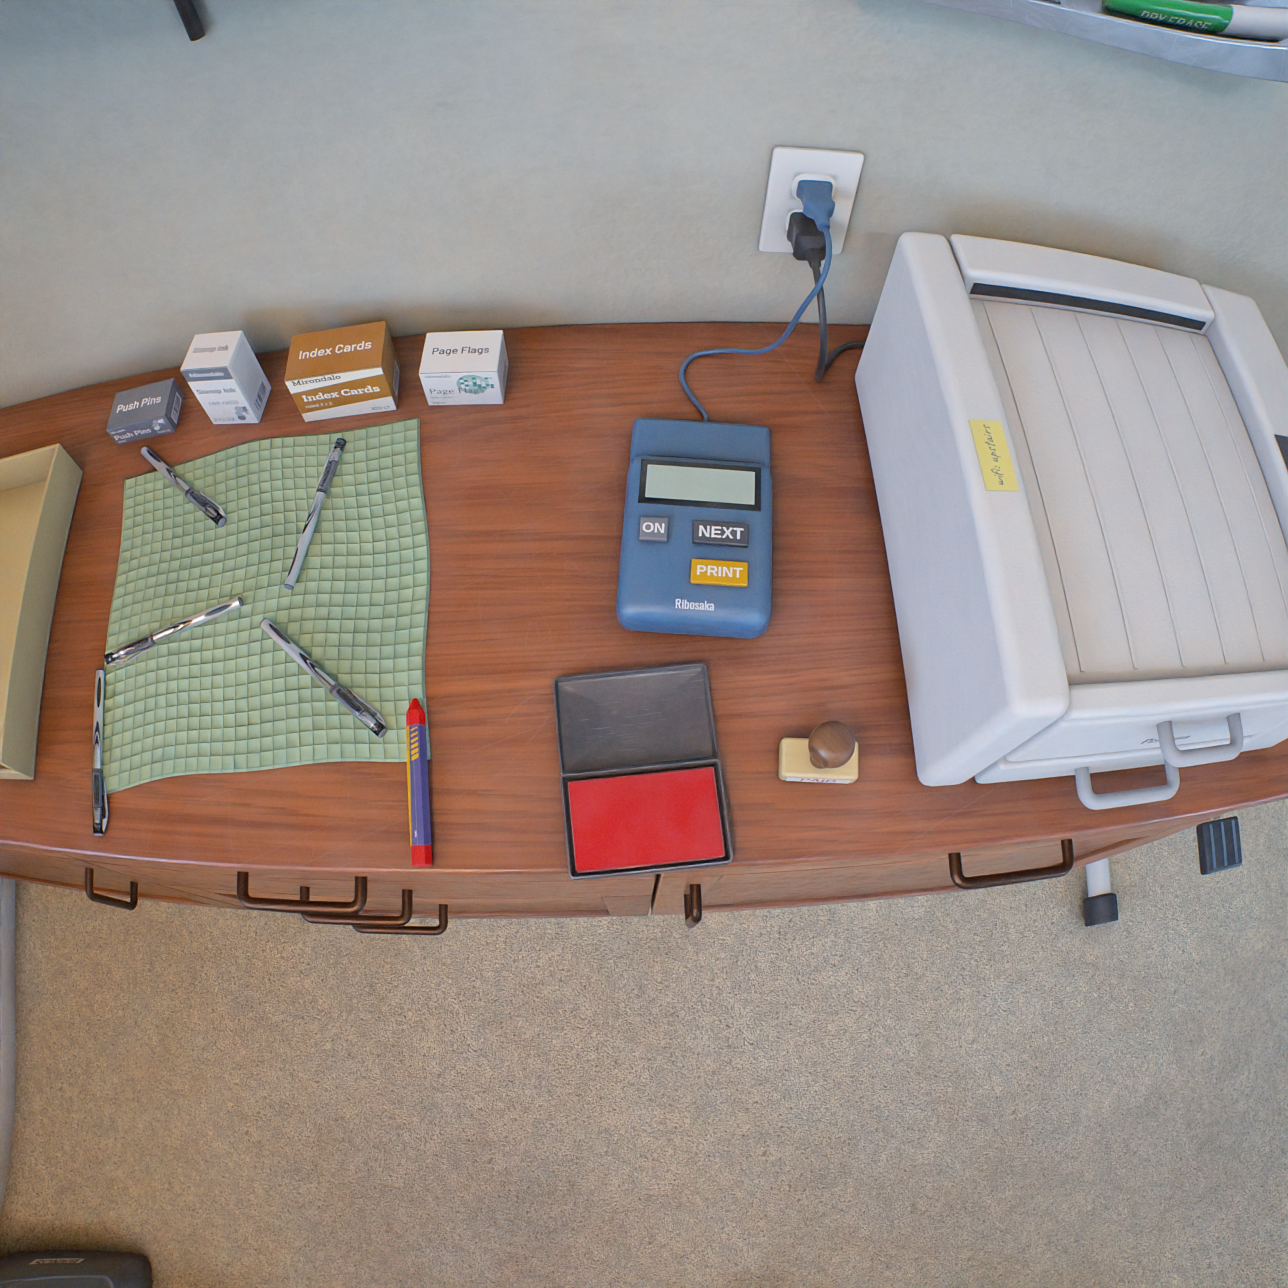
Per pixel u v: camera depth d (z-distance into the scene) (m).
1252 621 0.496
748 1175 1.184
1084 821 0.613
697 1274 1.116
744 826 0.611
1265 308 0.685
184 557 0.677
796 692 0.647
